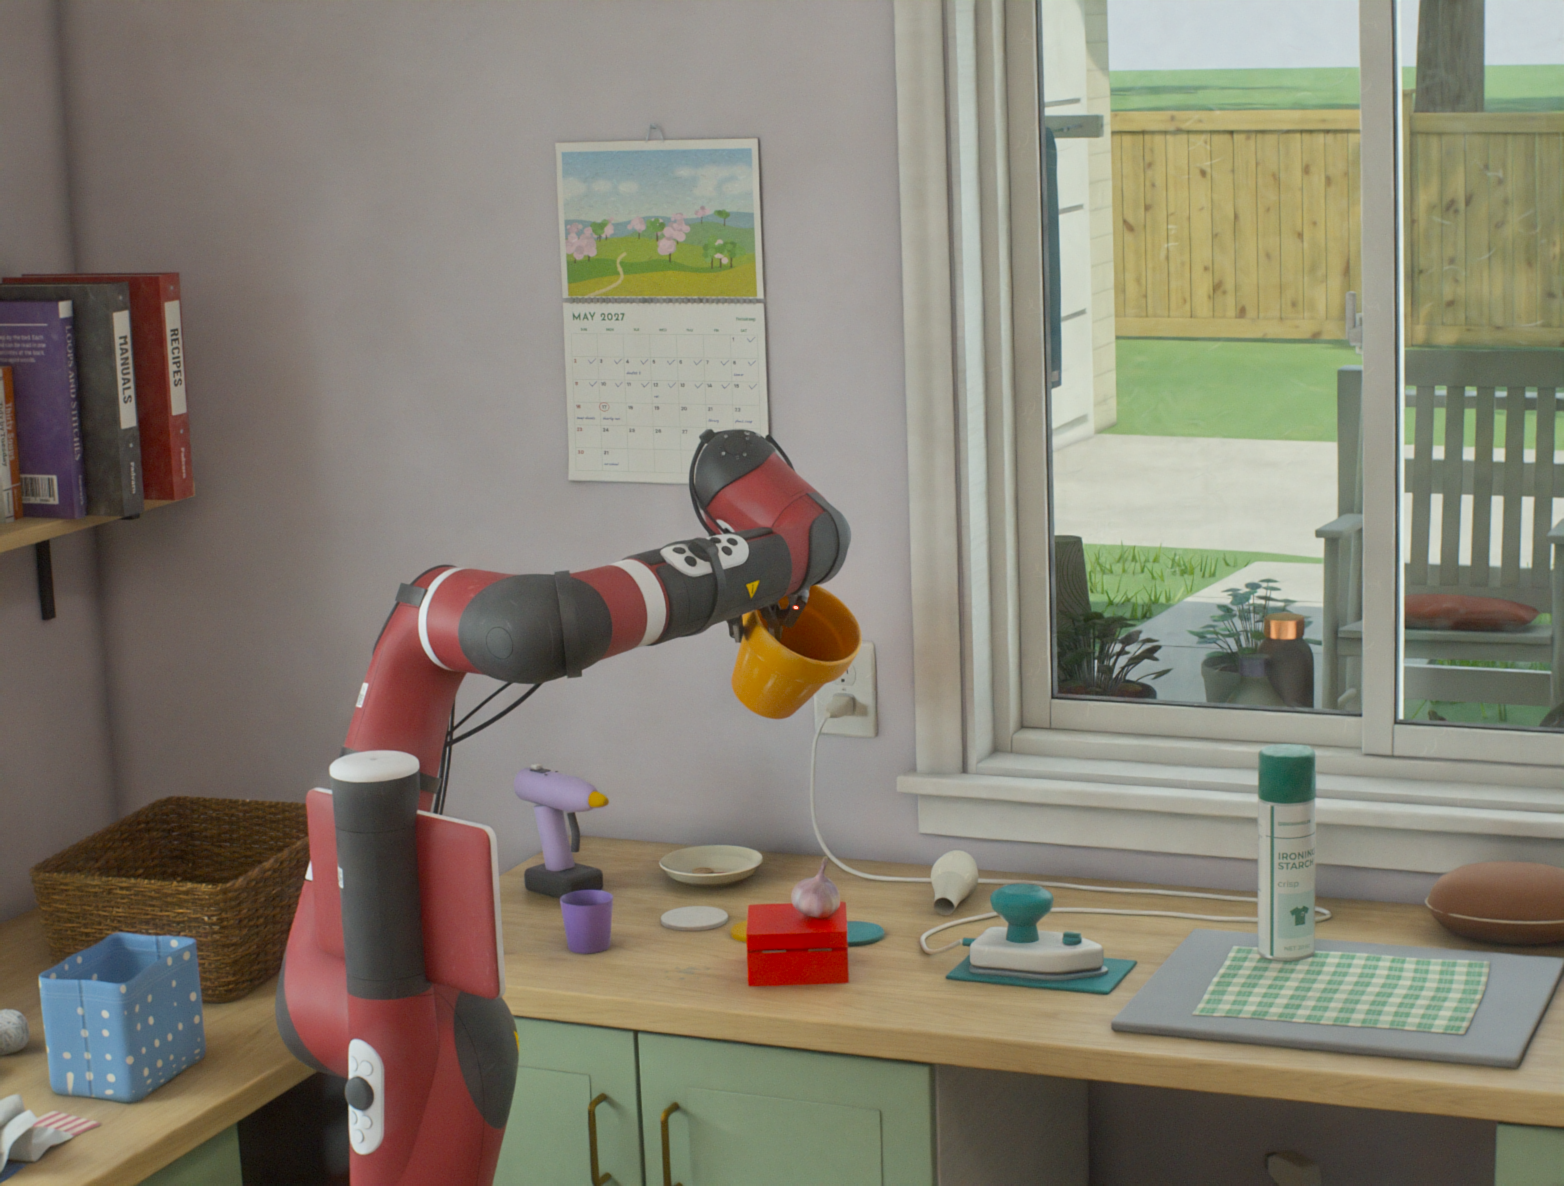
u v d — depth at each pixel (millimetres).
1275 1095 2933
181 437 3815
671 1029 3200
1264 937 3219
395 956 2671
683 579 2932
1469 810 3374
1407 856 3418
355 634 3959
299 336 3905
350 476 3914
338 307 3873
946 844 3667
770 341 3633
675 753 3796
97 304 3657
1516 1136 2851
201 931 3547
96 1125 3175
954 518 3573
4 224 3882
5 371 3680
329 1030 2812
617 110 3657
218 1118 3240
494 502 3833
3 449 3675
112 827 3810
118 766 4164
